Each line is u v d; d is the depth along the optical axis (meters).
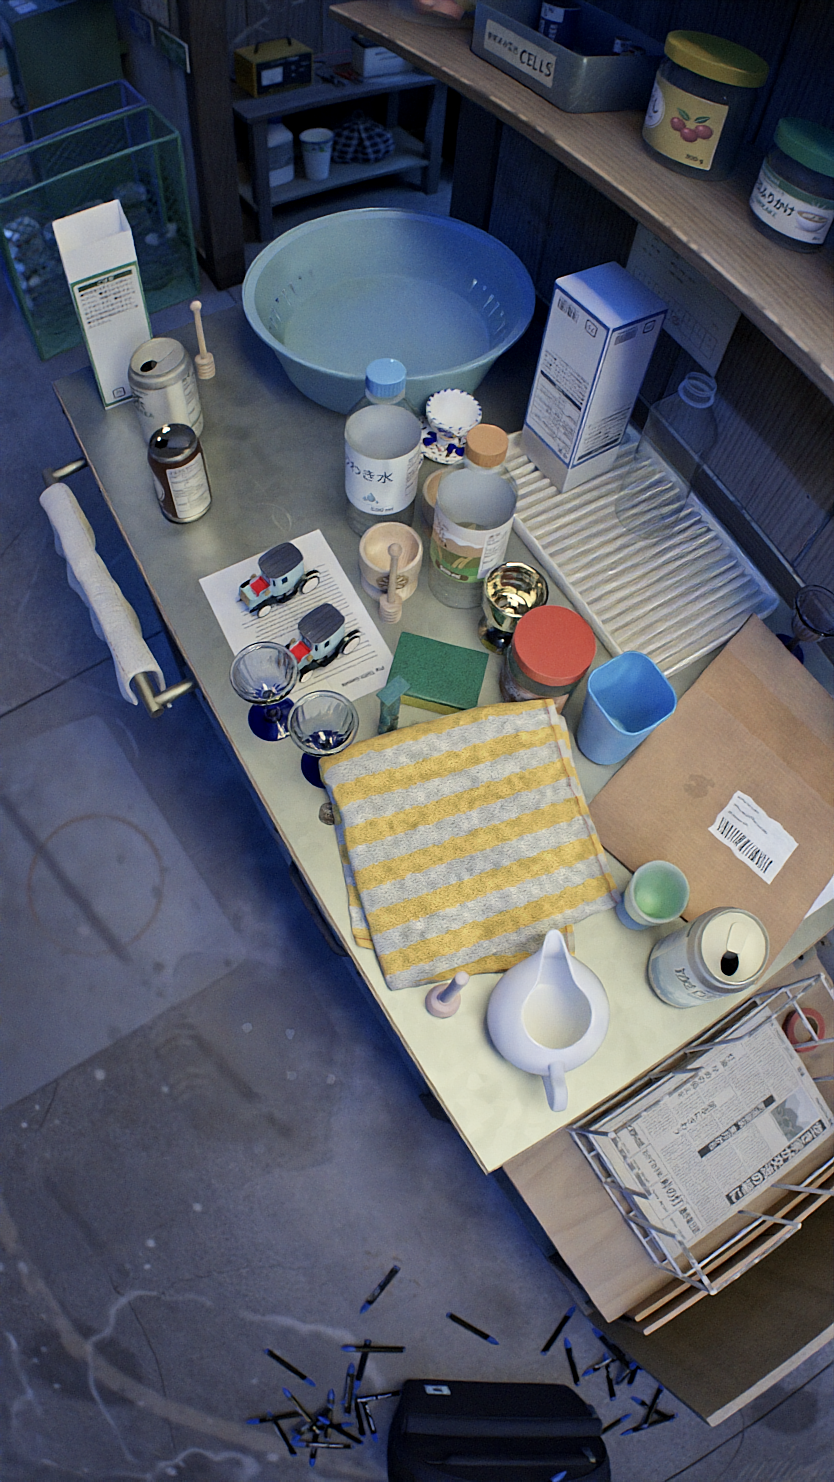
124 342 0.836
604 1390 1.209
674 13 0.532
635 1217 0.961
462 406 0.878
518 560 0.855
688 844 0.747
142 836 1.566
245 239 2.227
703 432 0.855
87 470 1.875
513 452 0.887
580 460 0.830
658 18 0.550
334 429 0.908
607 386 0.736
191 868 1.549
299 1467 1.126
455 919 0.697
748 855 0.746
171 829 1.574
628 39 0.538
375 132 2.116
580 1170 0.984
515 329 0.850
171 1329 1.224
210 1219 1.313
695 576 0.856
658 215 0.497
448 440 0.891
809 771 0.780
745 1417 1.174
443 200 2.343
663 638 0.812
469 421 0.877
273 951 1.503
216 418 0.908
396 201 2.329
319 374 0.834
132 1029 1.432
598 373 0.709
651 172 0.521
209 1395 1.176
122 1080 1.397
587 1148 0.995
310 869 0.730
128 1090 1.391
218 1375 1.195
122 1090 1.390
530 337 0.982
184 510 0.824
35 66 1.608
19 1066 1.388
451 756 0.735
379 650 0.808
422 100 2.307
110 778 1.604
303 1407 1.180
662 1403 1.195
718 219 0.503
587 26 0.580
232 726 0.774
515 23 0.522
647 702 0.738
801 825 0.755
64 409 0.910
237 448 0.893
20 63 1.573
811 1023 1.058
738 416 0.794
